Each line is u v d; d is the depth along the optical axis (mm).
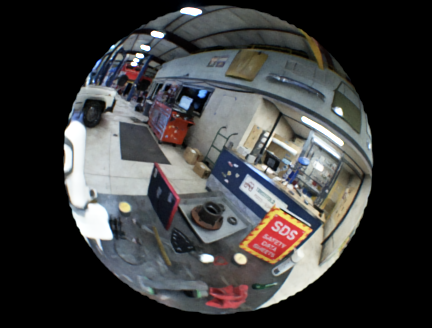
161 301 143
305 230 483
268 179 1940
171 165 3013
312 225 1372
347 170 3450
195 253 494
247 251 619
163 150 3518
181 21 2857
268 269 505
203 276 383
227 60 3681
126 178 1824
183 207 754
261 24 2030
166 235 516
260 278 432
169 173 2674
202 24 3108
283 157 3486
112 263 195
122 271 198
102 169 1586
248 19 1958
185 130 3979
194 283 204
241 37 3529
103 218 199
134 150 2702
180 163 3330
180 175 2822
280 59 2462
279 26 1646
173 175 2684
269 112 3318
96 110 2140
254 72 2919
